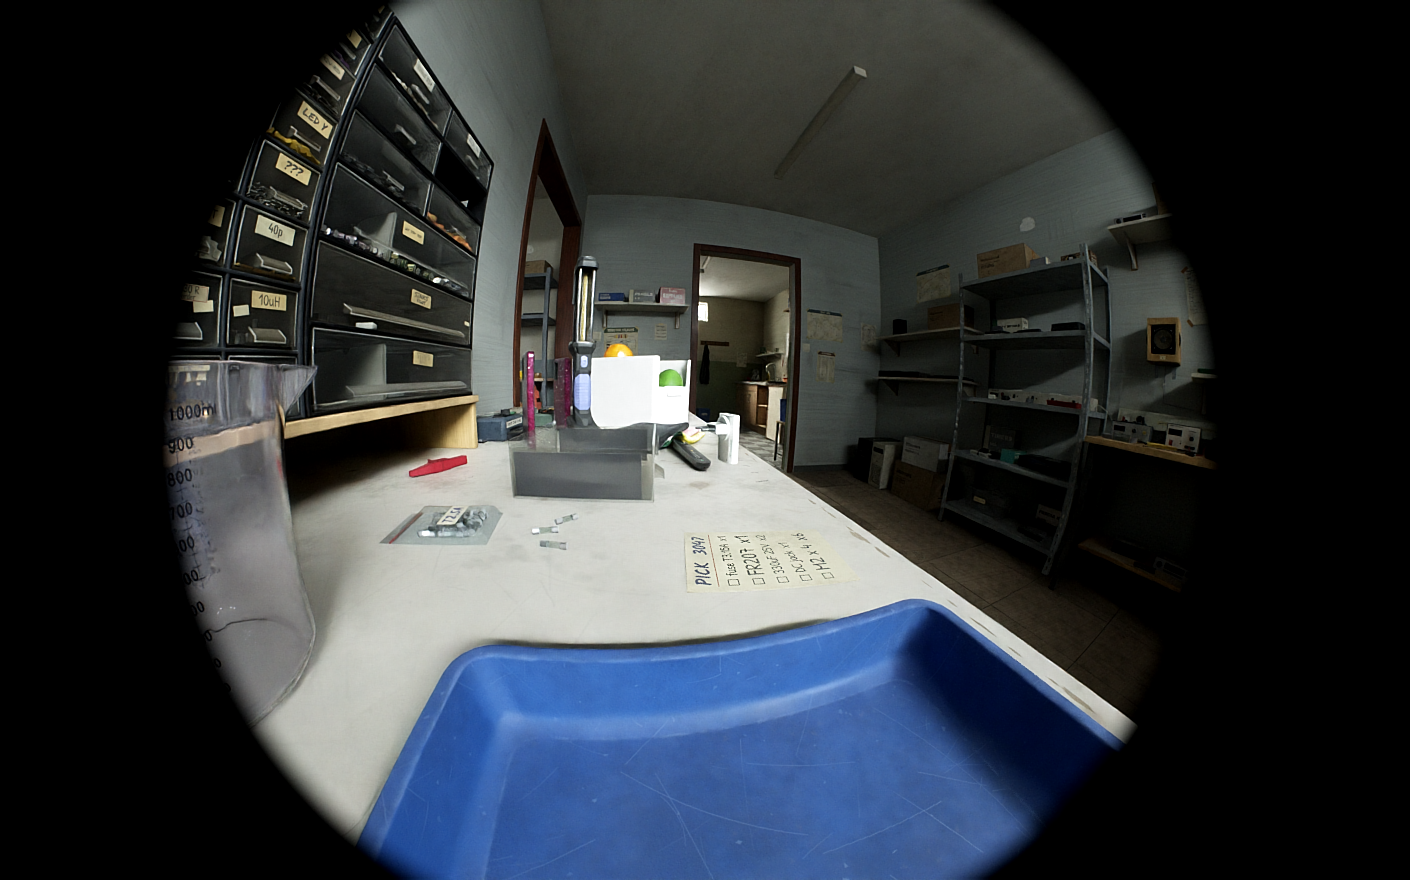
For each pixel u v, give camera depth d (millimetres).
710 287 5720
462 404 427
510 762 60
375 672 75
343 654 76
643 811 53
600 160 1962
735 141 1752
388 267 235
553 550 200
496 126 739
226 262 66
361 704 60
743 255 2801
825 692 92
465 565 166
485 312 998
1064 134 731
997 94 752
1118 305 836
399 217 247
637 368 699
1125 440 702
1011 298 1574
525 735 71
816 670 95
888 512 2133
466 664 70
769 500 313
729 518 269
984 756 51
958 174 1534
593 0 645
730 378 6751
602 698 82
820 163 1879
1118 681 380
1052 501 1339
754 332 6660
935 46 654
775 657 92
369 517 198
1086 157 717
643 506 289
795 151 1734
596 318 2704
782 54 959
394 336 262
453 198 315
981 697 66
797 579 177
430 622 113
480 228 412
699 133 1683
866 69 937
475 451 463
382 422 441
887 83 988
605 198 2503
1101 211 770
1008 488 1696
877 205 2299
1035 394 1391
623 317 2740
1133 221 539
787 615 146
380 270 236
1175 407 584
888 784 54
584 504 285
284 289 122
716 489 344
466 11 332
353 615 98
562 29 777
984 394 1918
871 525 1935
